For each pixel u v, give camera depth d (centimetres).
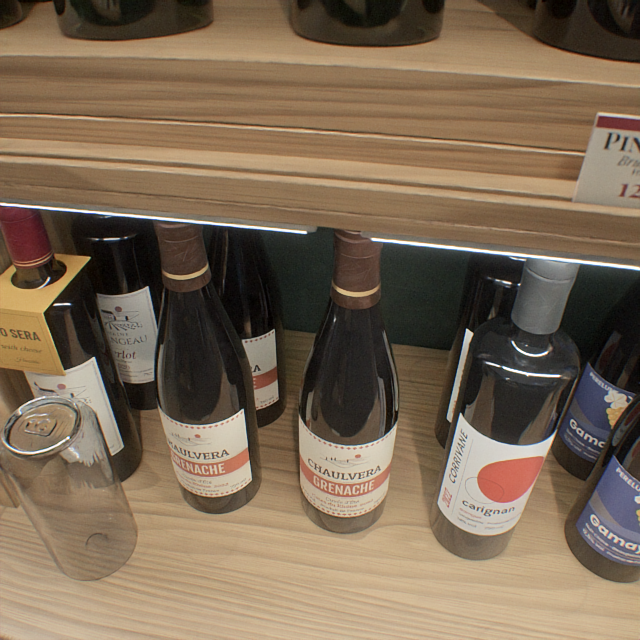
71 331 43.0
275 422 61.2
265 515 52.3
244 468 49.7
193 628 44.1
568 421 53.8
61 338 42.8
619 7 22.3
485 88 21.9
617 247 21.8
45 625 44.0
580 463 53.9
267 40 25.8
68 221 55.3
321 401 41.4
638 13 22.1
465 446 41.4
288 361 68.8
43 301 40.1
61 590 46.3
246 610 45.3
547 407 36.4
